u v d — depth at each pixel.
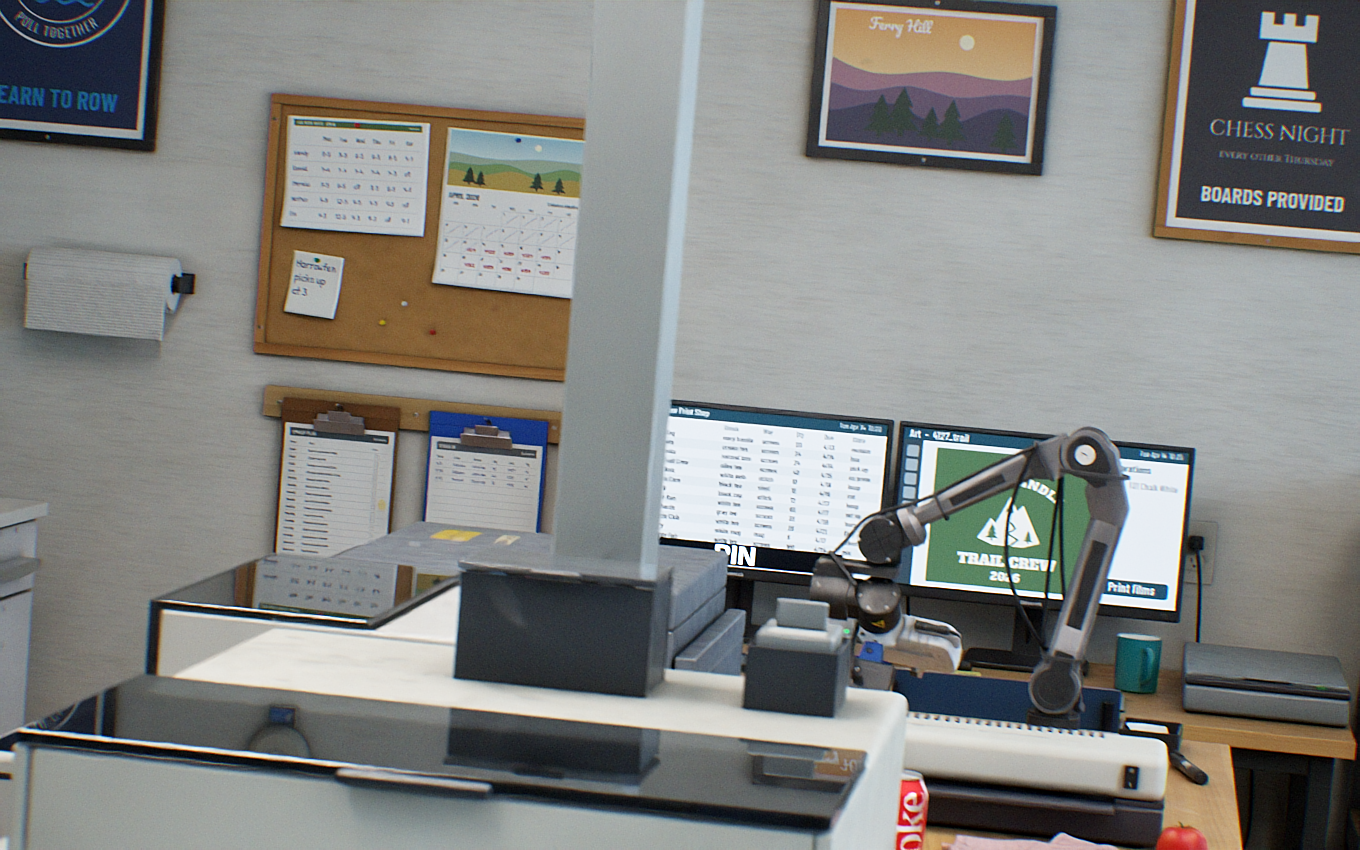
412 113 6.454
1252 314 6.274
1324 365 6.262
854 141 6.347
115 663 6.626
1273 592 6.303
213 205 6.537
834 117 6.350
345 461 6.507
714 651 4.380
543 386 6.470
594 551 2.832
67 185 6.575
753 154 6.384
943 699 5.663
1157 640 5.963
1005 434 6.167
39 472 6.622
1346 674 6.294
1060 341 6.327
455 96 6.456
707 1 6.377
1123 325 6.308
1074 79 6.291
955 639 4.178
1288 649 6.306
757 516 6.226
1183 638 6.332
